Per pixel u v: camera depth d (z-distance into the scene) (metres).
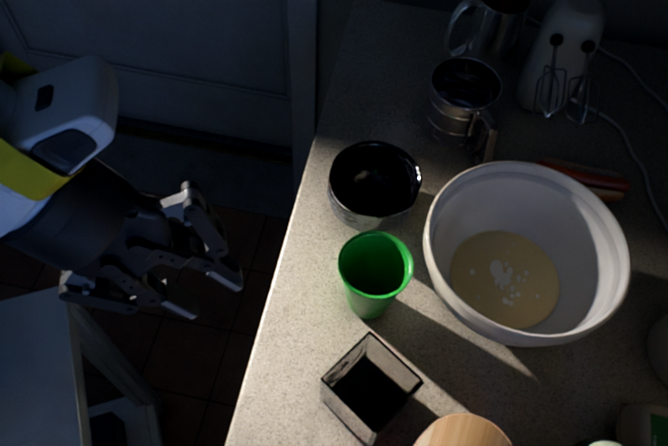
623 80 0.952
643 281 0.764
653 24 1.027
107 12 1.652
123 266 0.414
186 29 1.646
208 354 1.617
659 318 0.738
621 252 0.660
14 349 0.862
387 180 0.802
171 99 1.901
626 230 0.803
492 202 0.752
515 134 0.884
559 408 0.674
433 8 1.089
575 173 0.806
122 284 0.422
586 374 0.696
